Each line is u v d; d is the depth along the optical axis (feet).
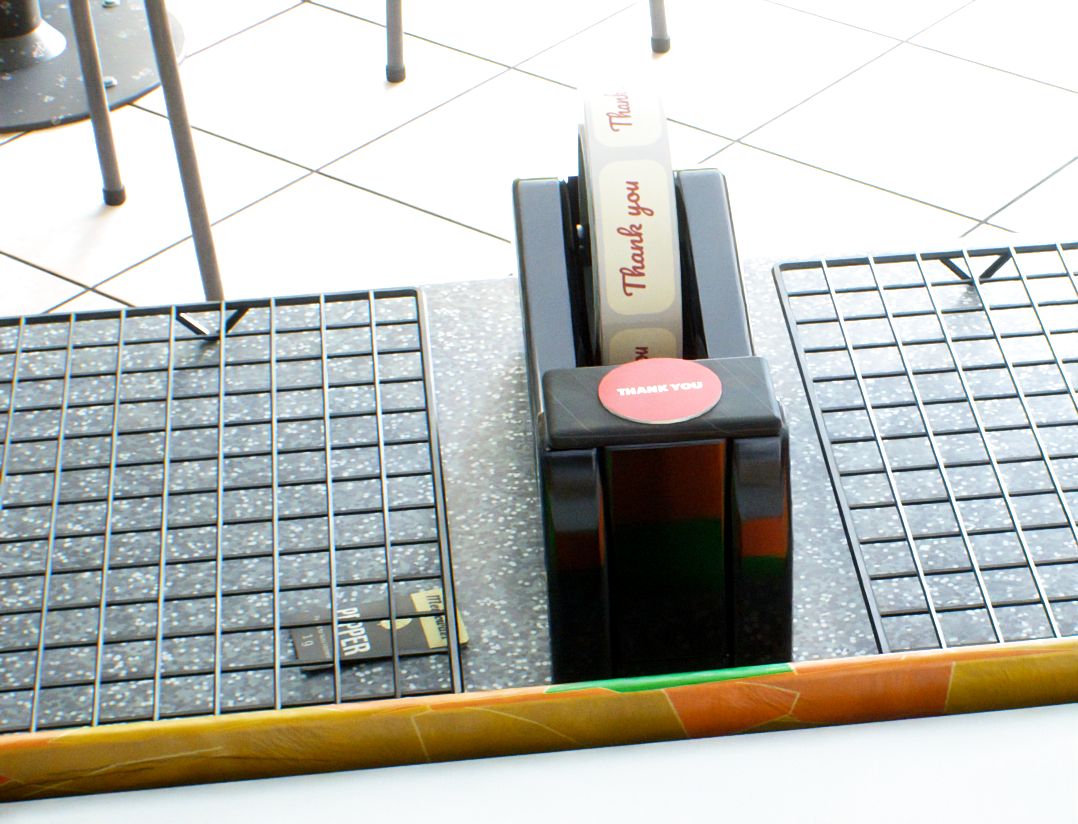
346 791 2.718
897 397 3.579
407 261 9.841
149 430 3.436
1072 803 2.703
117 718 2.988
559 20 11.399
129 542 3.328
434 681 3.115
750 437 2.913
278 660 3.058
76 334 3.705
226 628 3.114
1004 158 10.445
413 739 2.757
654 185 3.130
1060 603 3.228
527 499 3.398
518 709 2.758
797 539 3.331
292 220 10.077
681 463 2.907
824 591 3.248
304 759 2.751
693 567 2.972
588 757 2.759
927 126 10.652
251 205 10.176
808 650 3.159
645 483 2.914
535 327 3.209
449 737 2.762
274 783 2.728
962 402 3.570
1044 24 11.363
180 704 3.083
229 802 2.706
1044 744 2.773
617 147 3.143
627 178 3.130
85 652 3.158
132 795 2.714
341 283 9.720
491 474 3.441
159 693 3.013
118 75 10.932
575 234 3.572
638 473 2.907
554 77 10.987
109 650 3.160
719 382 2.931
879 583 3.260
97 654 3.067
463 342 3.688
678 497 2.927
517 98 10.844
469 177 10.333
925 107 10.778
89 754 2.712
